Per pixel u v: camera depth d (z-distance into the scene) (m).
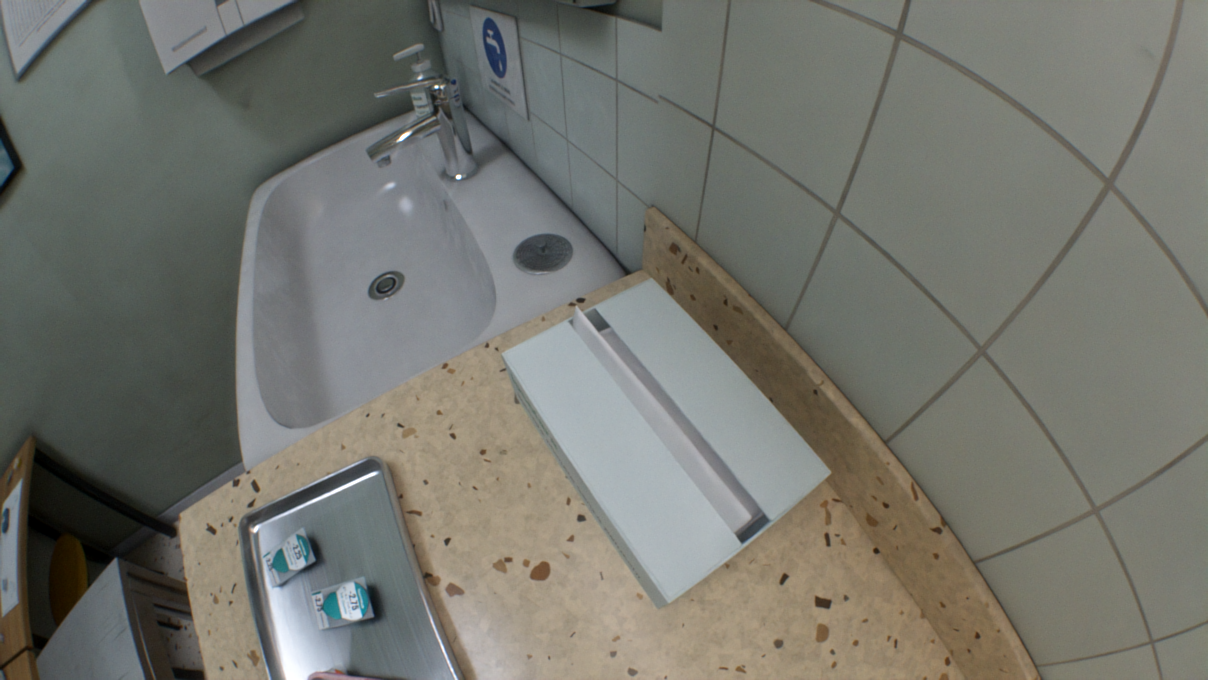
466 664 0.238
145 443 0.829
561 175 0.493
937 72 0.110
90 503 0.744
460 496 0.300
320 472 0.307
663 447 0.254
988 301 0.141
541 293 0.452
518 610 0.259
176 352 0.762
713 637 0.247
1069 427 0.118
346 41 0.563
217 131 0.524
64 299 0.436
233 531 0.275
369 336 0.606
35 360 0.415
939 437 0.196
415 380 0.352
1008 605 0.169
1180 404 0.060
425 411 0.336
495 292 0.473
